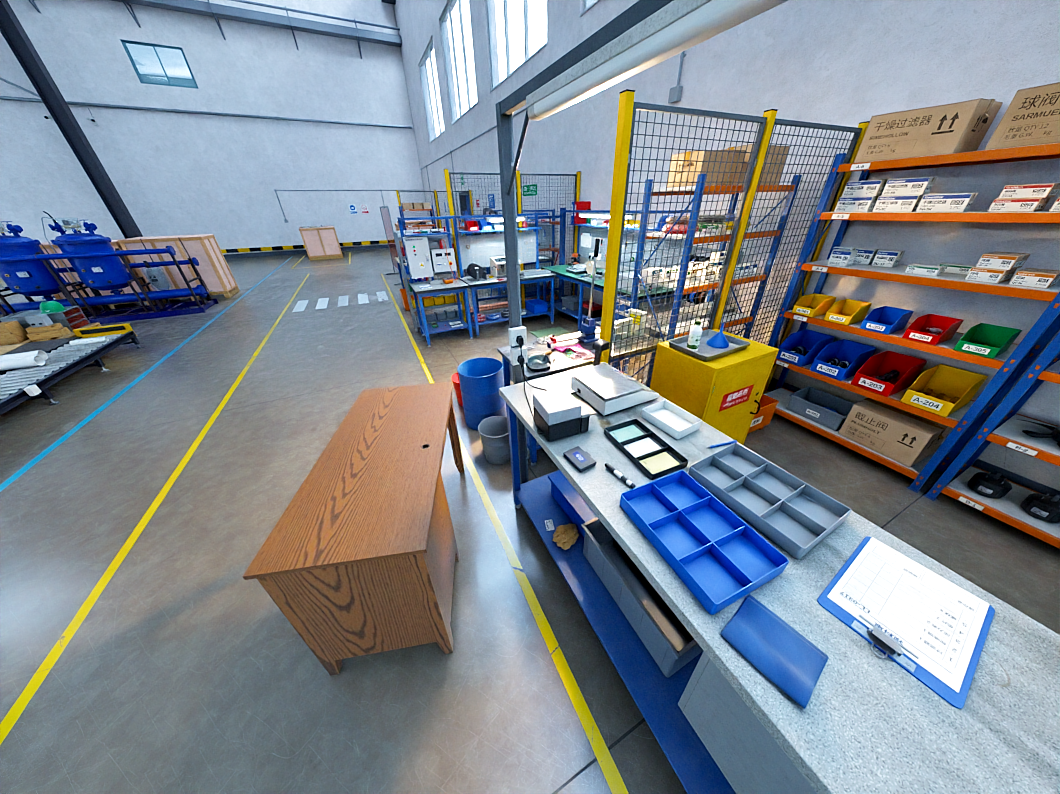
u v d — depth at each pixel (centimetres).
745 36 285.2
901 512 206.2
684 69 338.4
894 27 213.1
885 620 75.1
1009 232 193.1
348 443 158.2
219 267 748.9
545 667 141.2
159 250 590.4
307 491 131.9
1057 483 198.9
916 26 205.5
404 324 560.4
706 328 253.1
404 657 145.6
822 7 239.8
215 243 761.7
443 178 1249.0
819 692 64.7
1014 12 177.1
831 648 70.9
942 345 197.9
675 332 259.3
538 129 600.5
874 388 227.2
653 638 125.6
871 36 222.4
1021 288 167.7
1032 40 174.4
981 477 201.0
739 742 81.8
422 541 110.9
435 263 465.3
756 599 79.6
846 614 76.3
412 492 130.0
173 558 190.3
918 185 195.7
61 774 118.6
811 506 102.9
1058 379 164.1
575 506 176.3
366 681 138.6
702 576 84.5
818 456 252.0
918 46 206.5
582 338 259.7
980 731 59.9
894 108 220.6
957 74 196.4
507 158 131.6
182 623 160.2
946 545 186.5
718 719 87.0
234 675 141.7
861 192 217.0
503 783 113.5
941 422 202.6
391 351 456.2
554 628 154.0
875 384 226.2
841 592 80.5
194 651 149.9
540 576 175.6
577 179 524.7
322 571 107.9
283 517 121.0
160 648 151.3
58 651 151.6
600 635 137.0
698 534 92.8
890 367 242.1
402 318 591.1
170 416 322.9
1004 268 173.8
